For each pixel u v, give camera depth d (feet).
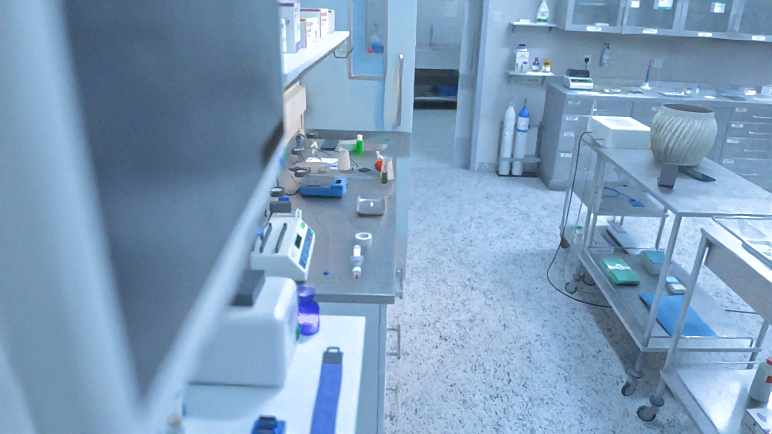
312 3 8.624
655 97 14.336
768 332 9.026
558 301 9.935
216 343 3.204
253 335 3.173
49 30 0.525
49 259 0.586
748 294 5.212
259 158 1.695
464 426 6.968
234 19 1.332
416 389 7.626
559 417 7.135
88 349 0.643
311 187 6.457
